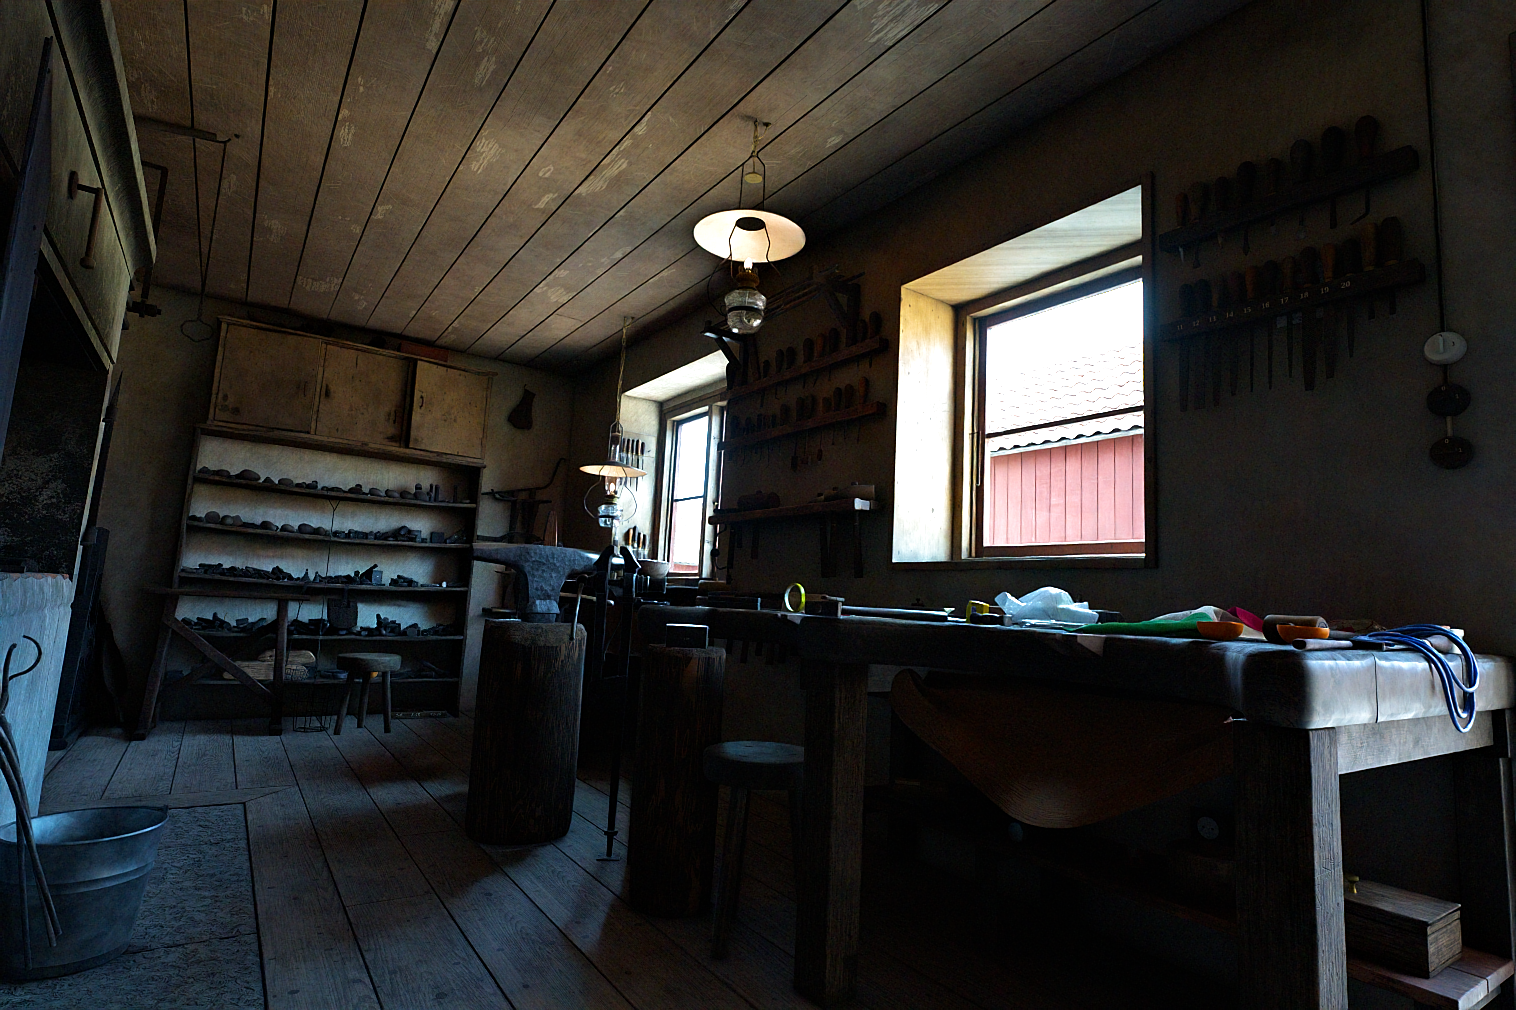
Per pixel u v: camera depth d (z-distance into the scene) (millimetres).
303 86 2584
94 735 3857
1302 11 1923
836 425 3236
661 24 2218
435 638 4934
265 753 3662
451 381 5072
